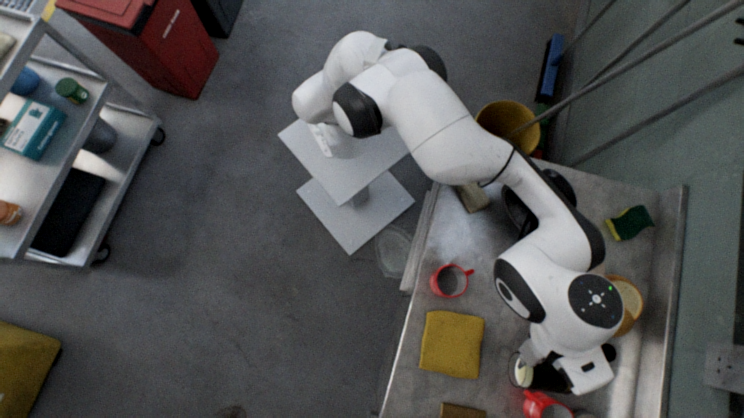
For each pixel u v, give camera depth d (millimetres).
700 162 990
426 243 1034
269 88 2144
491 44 2234
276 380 1772
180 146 2051
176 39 1789
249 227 1947
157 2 1596
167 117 2092
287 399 1753
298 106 916
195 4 1962
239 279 1883
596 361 570
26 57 1224
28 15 1227
